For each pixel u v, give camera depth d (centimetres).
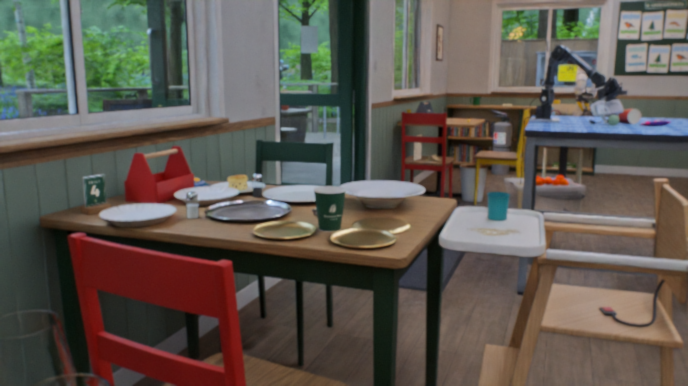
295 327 277.5
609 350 254.9
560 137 296.9
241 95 287.1
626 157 713.8
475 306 303.4
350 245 141.5
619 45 695.0
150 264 100.1
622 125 331.2
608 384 226.7
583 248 406.2
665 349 173.3
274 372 143.0
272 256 153.2
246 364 146.9
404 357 248.2
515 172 727.6
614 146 290.3
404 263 137.0
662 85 687.2
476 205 540.9
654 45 682.4
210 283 94.8
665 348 173.2
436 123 481.0
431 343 205.5
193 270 95.8
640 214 507.0
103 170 203.5
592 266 139.1
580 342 262.5
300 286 234.7
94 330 113.5
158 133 229.5
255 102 300.5
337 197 156.2
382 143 515.3
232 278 94.0
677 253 141.8
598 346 258.7
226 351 96.4
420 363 243.0
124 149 212.5
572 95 722.4
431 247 198.7
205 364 102.1
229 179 210.4
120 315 216.6
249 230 159.5
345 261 140.5
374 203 183.6
